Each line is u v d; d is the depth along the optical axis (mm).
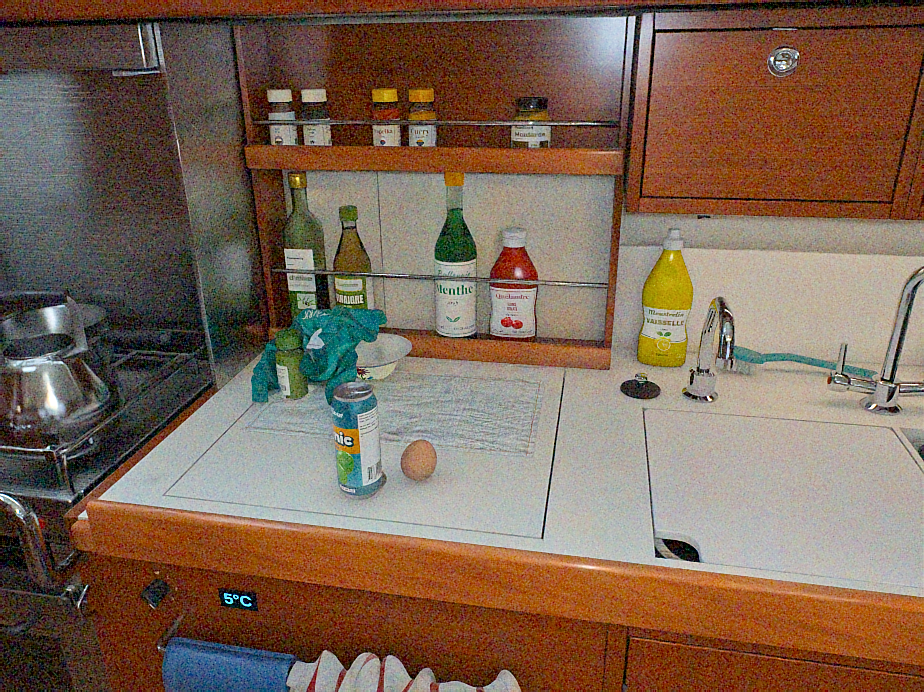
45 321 1236
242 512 815
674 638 707
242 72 1097
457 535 771
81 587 941
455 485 858
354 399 780
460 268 1165
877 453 909
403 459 852
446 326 1208
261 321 1233
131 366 1286
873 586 689
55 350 1053
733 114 882
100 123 1275
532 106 1050
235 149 1109
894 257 1089
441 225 1237
